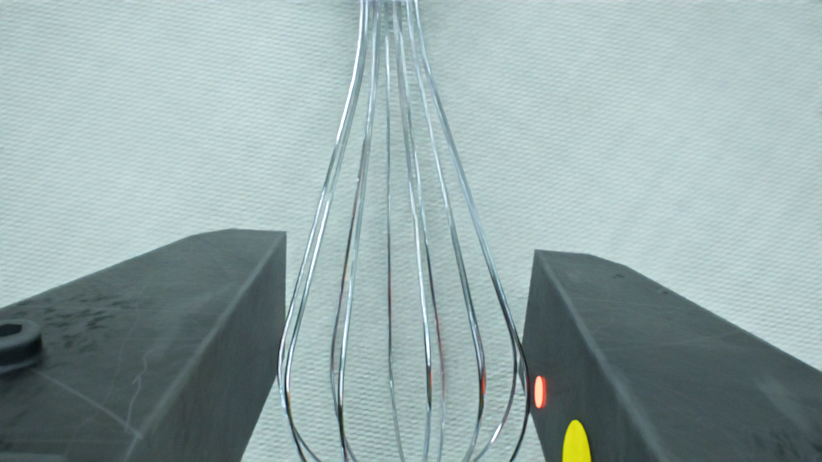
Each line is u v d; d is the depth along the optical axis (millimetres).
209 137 135
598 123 137
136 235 134
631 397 64
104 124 135
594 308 86
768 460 56
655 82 137
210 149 135
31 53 136
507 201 135
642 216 135
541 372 99
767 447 58
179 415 60
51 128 135
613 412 66
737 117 137
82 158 134
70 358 64
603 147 136
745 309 134
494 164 136
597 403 71
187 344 68
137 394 58
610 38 138
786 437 60
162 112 135
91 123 135
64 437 51
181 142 135
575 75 137
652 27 138
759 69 138
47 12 136
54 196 134
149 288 82
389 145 130
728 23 138
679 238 135
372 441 131
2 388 58
